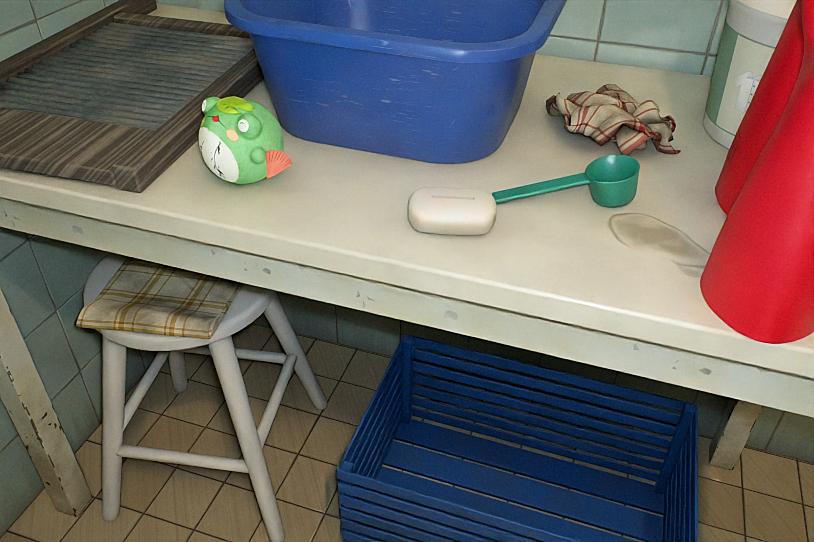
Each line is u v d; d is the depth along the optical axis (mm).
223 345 1044
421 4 958
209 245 763
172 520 1262
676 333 599
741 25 768
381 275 668
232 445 1393
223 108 705
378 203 732
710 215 723
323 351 1604
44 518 1264
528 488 1310
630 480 1328
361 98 767
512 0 917
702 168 800
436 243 677
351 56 734
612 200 718
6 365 1033
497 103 753
